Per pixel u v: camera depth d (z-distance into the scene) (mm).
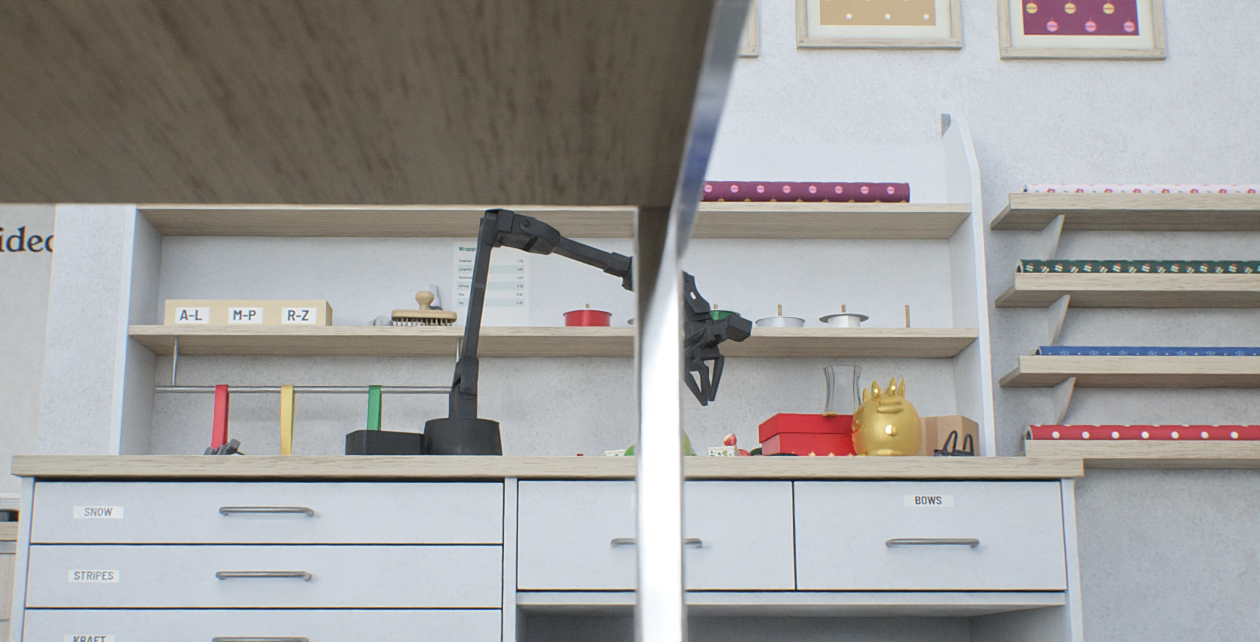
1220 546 2924
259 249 3007
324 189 774
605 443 2947
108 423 2940
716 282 3007
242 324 2835
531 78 628
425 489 2303
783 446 2448
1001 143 3091
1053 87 3119
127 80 630
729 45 525
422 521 2293
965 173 2903
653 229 804
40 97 649
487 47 597
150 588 2265
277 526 2288
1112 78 3125
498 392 2965
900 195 2874
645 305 795
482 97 649
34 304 10245
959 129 2950
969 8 3153
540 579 2277
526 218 2571
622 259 2626
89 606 2258
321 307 2845
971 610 2544
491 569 2279
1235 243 3054
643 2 556
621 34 584
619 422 2957
